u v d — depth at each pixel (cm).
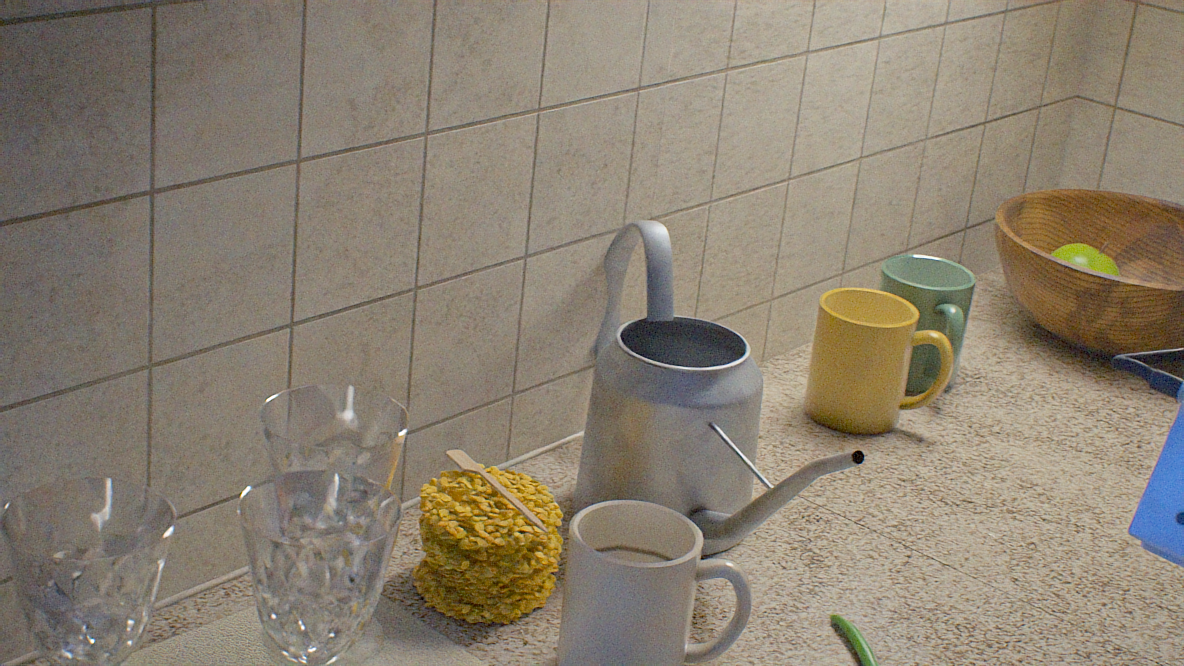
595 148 136.0
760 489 140.9
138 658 111.6
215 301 113.0
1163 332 164.4
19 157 99.2
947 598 128.6
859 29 158.0
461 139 124.9
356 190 119.0
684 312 151.8
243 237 113.0
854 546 134.1
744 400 128.0
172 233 108.8
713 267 152.9
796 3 149.7
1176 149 187.9
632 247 140.3
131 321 108.6
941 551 134.7
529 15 126.0
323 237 118.1
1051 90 189.0
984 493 144.1
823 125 158.6
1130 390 166.0
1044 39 184.2
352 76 115.5
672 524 115.4
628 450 128.1
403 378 128.2
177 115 106.3
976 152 181.1
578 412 145.0
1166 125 188.0
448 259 127.8
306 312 119.1
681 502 128.5
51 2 97.6
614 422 128.4
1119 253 186.0
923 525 138.2
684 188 146.2
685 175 145.8
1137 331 164.8
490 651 116.7
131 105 103.6
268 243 114.7
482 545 117.8
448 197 125.7
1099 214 186.1
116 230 105.6
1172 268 184.1
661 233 134.4
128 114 103.7
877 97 163.8
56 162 101.1
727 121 147.7
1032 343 174.0
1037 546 136.9
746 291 157.9
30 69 98.0
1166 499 81.3
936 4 166.3
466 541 117.7
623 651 111.0
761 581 128.1
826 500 140.3
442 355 130.6
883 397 150.4
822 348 150.7
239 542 121.3
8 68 97.0
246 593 120.1
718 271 153.7
